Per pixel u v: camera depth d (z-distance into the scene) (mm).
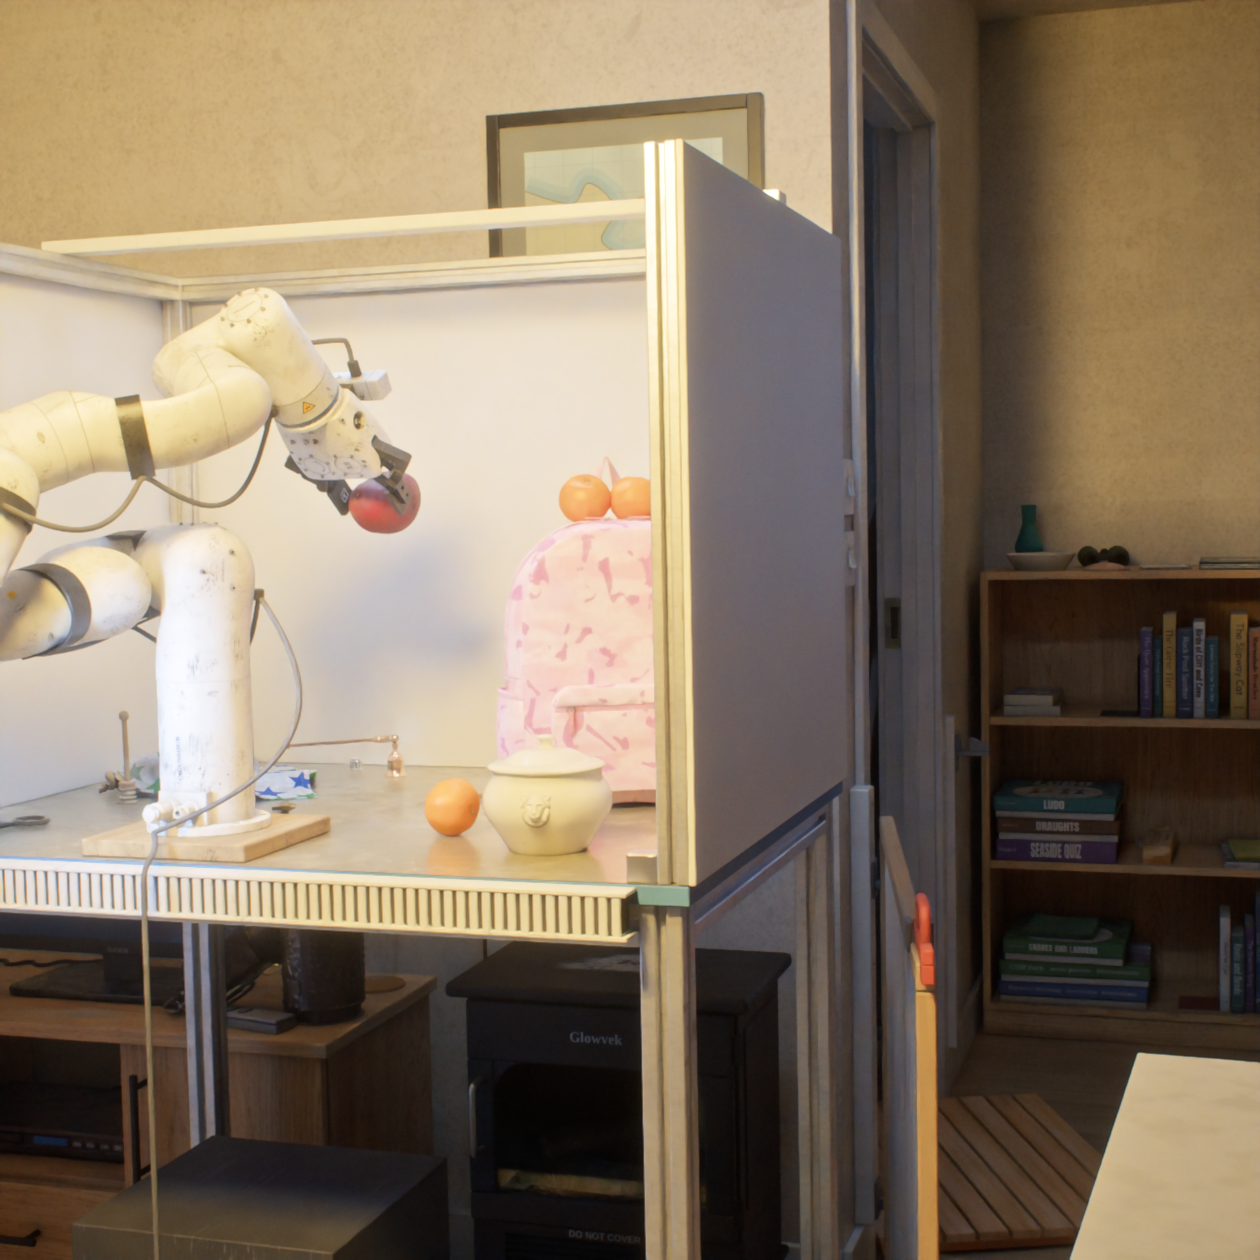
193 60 3107
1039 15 4534
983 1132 3615
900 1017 2508
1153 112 4475
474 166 2976
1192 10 4433
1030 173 4568
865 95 3423
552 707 2095
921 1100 2006
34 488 1711
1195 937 4549
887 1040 2889
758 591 1913
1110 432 4556
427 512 2496
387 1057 2900
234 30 3081
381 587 2524
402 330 2488
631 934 1701
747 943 2935
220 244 2244
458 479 2479
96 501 2417
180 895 1828
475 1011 2696
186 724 1909
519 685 2117
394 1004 2889
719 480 1770
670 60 2871
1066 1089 3996
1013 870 4666
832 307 2256
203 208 3120
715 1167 2606
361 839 1971
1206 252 4462
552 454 2436
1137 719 4264
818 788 2187
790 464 2048
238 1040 2708
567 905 1703
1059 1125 3650
